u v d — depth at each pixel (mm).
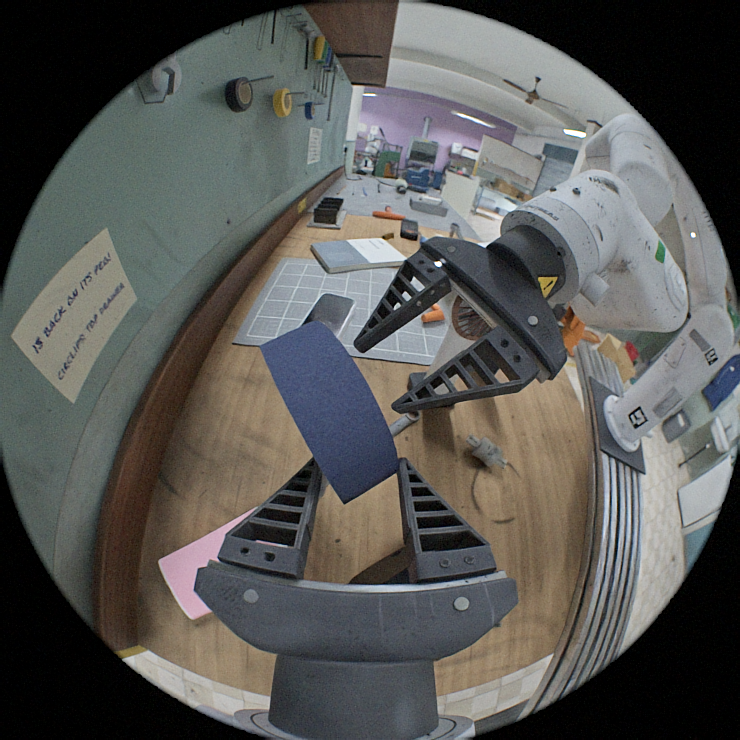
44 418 76
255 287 476
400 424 324
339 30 243
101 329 142
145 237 172
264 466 271
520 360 118
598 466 289
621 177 109
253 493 249
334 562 217
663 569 609
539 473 306
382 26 214
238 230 418
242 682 98
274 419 310
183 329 291
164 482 228
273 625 51
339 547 228
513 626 167
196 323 309
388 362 396
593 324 189
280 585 67
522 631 160
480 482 292
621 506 229
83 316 116
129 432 191
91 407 135
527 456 322
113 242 130
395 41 1423
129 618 92
